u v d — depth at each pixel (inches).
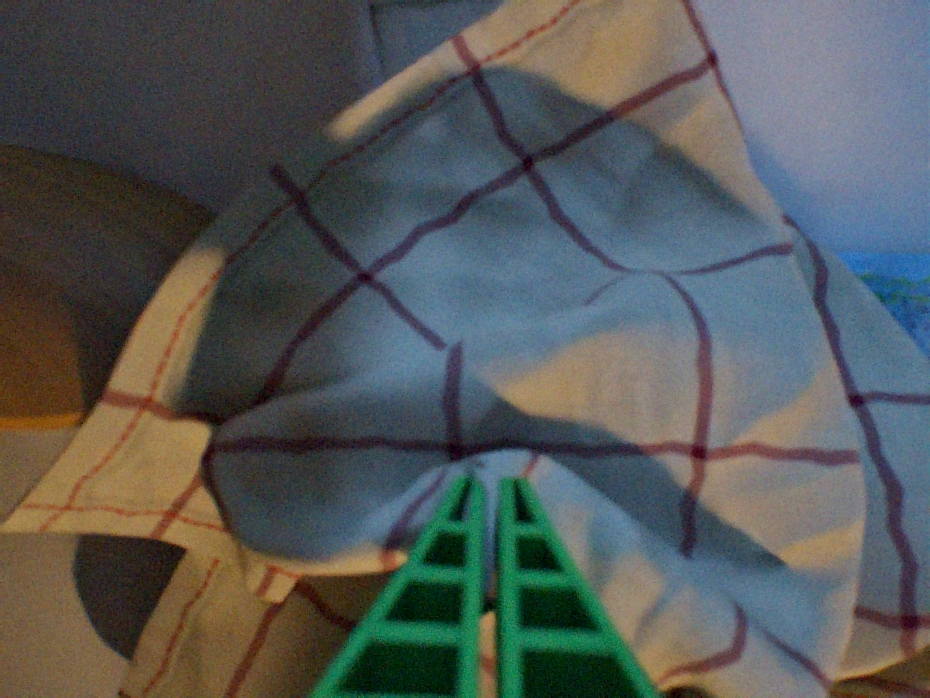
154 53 5.83
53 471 4.18
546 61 4.99
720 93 5.04
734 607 3.99
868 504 4.70
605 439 4.31
